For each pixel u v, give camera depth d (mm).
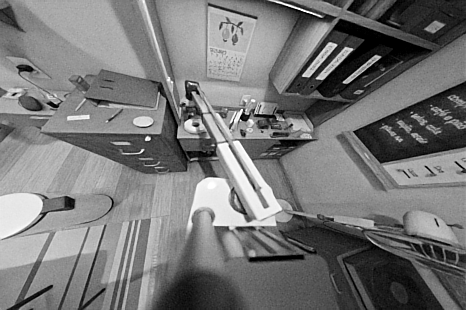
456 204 581
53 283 885
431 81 627
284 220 1430
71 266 943
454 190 584
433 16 499
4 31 536
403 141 719
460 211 572
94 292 901
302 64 590
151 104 670
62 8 493
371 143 855
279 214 1443
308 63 596
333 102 1056
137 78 736
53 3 479
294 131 1195
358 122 926
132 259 1029
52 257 947
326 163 1184
